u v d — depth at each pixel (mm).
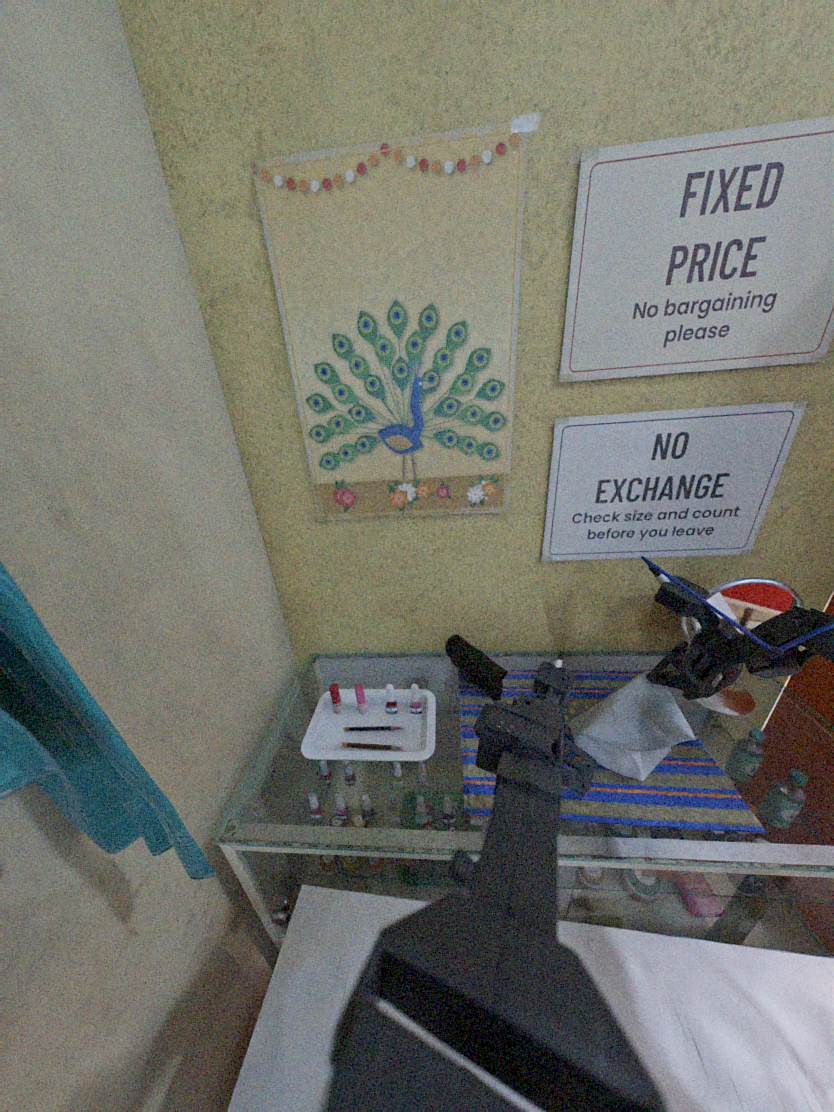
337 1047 113
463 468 705
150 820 350
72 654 392
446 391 647
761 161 493
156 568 510
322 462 720
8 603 218
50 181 385
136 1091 452
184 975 537
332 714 750
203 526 613
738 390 619
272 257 579
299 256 576
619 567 780
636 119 488
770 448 650
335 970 429
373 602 867
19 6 362
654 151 496
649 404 638
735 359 595
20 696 291
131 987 450
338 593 863
